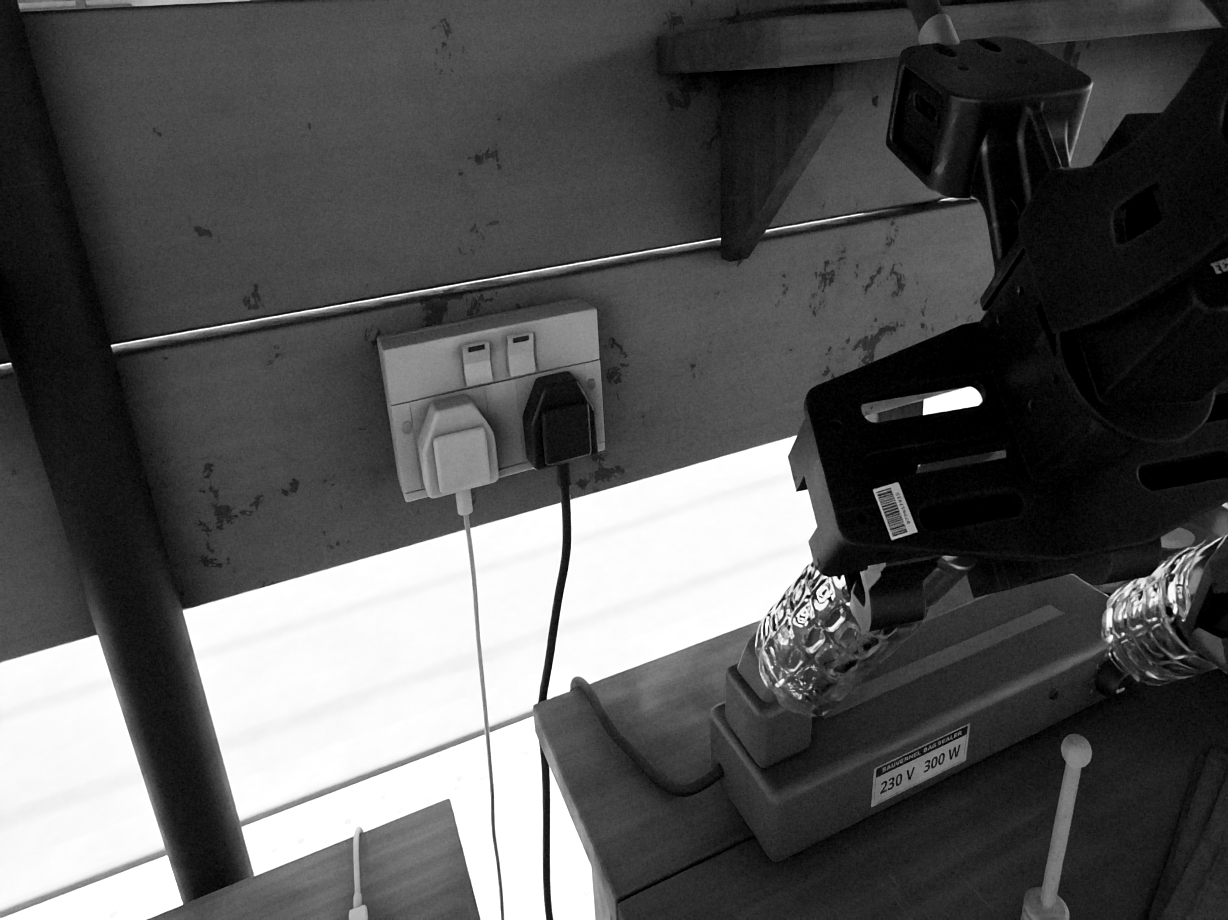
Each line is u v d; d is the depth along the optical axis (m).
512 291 0.537
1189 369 0.181
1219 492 0.224
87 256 0.434
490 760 0.583
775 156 0.502
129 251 0.441
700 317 0.602
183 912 0.503
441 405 0.488
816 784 0.435
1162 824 0.454
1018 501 0.223
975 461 0.448
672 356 0.602
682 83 0.541
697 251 0.587
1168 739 0.507
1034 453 0.220
